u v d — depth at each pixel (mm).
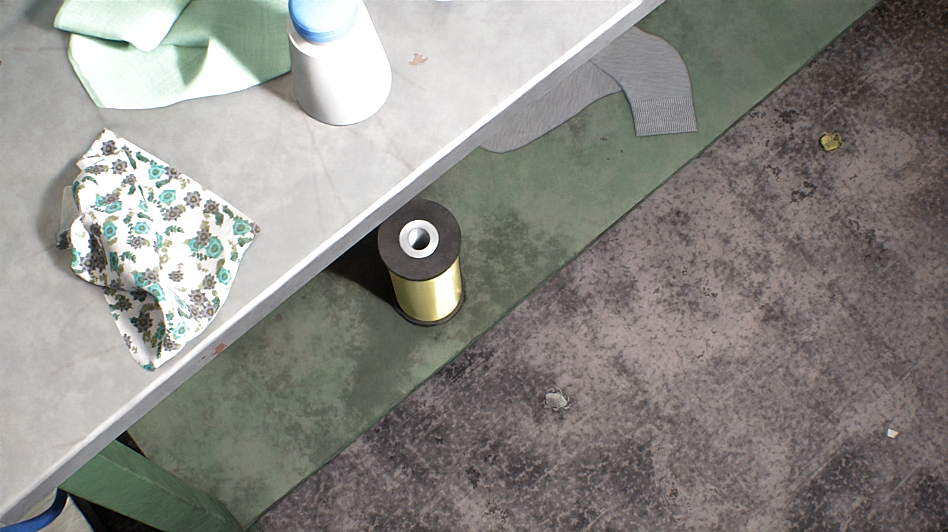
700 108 1489
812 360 1591
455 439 1573
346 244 801
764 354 1595
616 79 1496
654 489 1551
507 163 1473
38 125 808
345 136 801
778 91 1694
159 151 801
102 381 760
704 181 1660
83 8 802
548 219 1454
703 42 1513
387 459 1567
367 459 1568
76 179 779
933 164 1662
